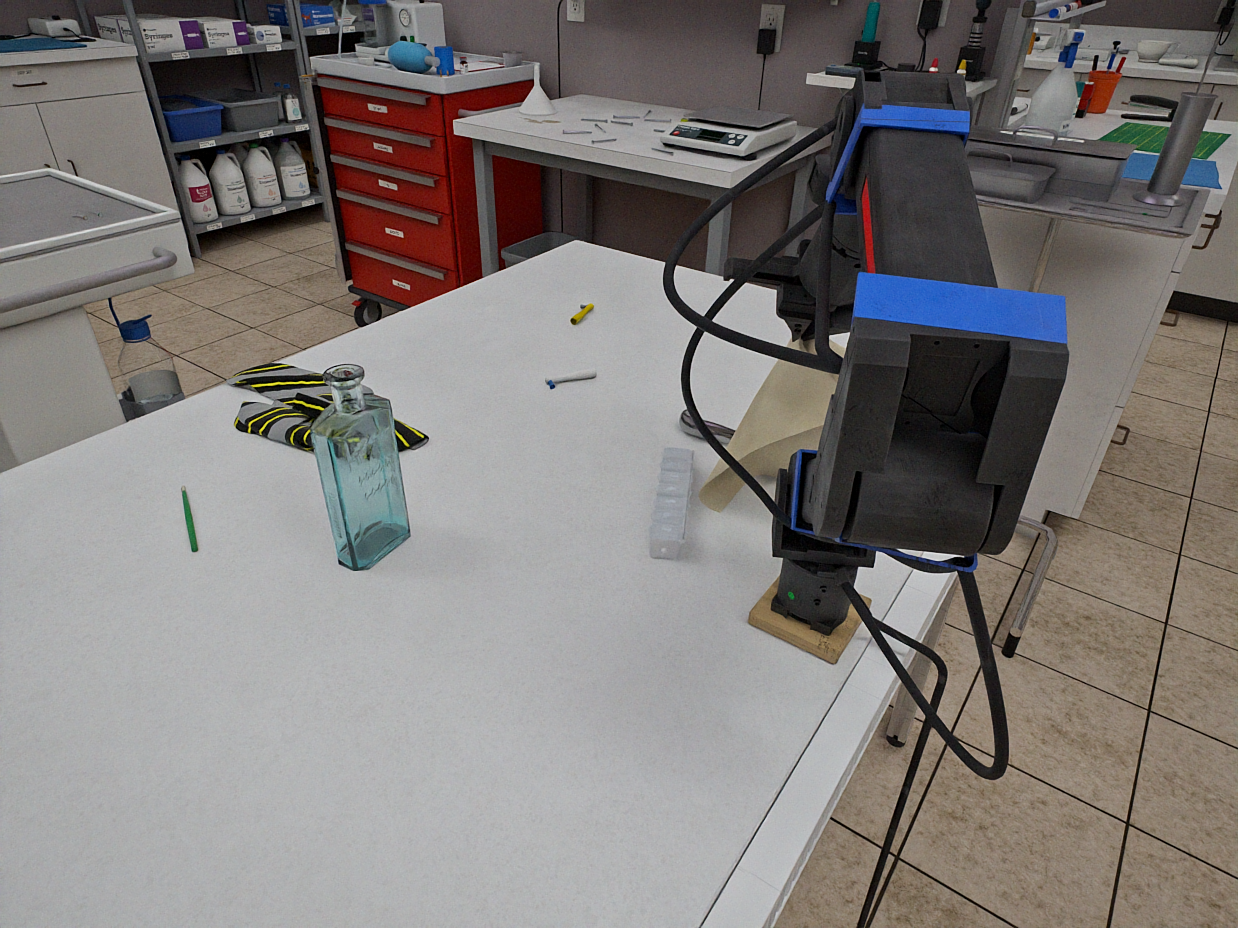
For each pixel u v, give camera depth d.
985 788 1.522
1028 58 3.378
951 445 0.378
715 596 0.727
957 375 0.356
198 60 3.958
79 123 3.177
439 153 2.528
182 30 3.473
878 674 0.659
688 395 0.631
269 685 0.633
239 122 3.814
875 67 2.082
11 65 2.936
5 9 3.311
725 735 0.602
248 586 0.727
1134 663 1.794
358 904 0.494
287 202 4.138
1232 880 1.389
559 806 0.550
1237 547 2.147
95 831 0.531
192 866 0.512
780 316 0.664
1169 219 1.410
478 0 2.801
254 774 0.567
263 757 0.579
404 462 0.900
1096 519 2.236
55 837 0.528
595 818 0.544
